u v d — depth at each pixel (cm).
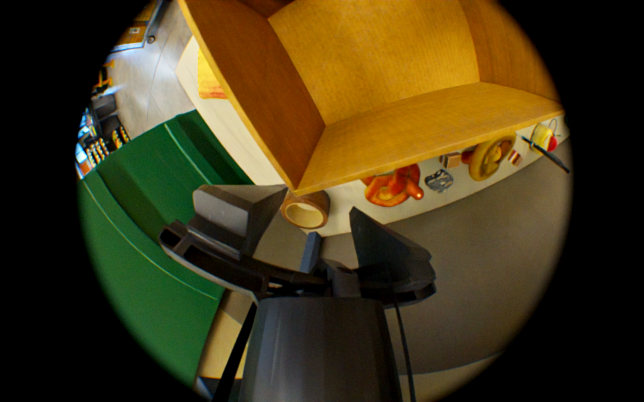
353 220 12.7
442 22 7.0
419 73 12.8
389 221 32.3
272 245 50.5
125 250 11.3
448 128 6.2
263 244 53.8
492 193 19.6
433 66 11.5
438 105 9.3
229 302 34.2
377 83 15.0
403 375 6.4
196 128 45.9
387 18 9.1
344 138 12.1
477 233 17.6
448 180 20.9
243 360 14.6
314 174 9.2
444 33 8.0
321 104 17.9
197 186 42.4
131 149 18.7
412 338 11.5
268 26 10.1
